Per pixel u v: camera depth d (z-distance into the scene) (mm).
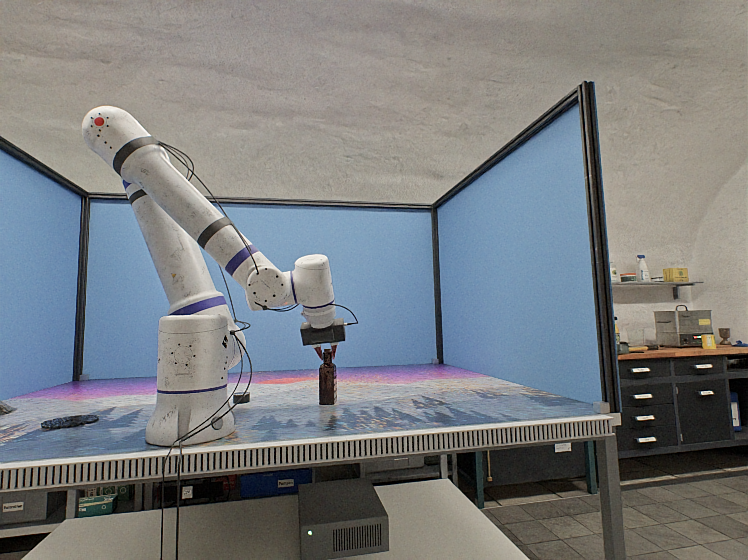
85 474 805
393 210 2393
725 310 3342
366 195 2855
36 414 1233
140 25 1899
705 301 3503
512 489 2605
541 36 2141
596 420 1036
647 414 2681
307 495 1768
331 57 2136
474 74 2311
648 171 3111
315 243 2282
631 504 2340
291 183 2708
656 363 2736
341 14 1945
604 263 1126
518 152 1564
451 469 2473
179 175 1046
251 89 2248
